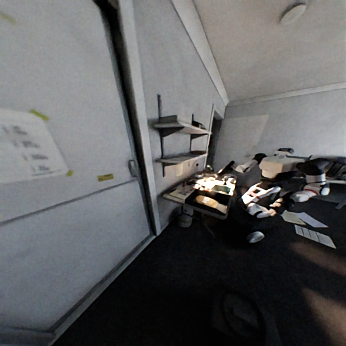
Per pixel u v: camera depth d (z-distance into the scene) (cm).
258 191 113.4
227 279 83.4
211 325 48.8
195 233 125.7
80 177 50.0
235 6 62.8
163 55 62.3
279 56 98.5
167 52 64.0
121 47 45.8
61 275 55.2
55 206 45.3
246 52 94.5
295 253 103.6
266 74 124.2
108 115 52.4
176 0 57.8
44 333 53.5
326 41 83.7
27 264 43.4
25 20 29.3
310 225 139.5
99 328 60.9
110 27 43.4
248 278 84.1
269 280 83.0
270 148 209.6
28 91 32.7
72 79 39.4
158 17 53.7
